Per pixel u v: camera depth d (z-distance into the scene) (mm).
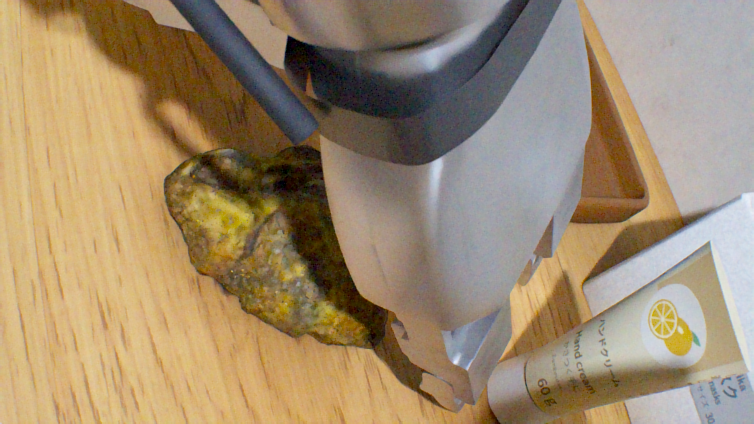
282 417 241
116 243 238
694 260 225
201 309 244
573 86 172
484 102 130
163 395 223
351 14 115
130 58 273
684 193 427
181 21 185
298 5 118
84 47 265
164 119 269
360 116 127
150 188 254
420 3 113
